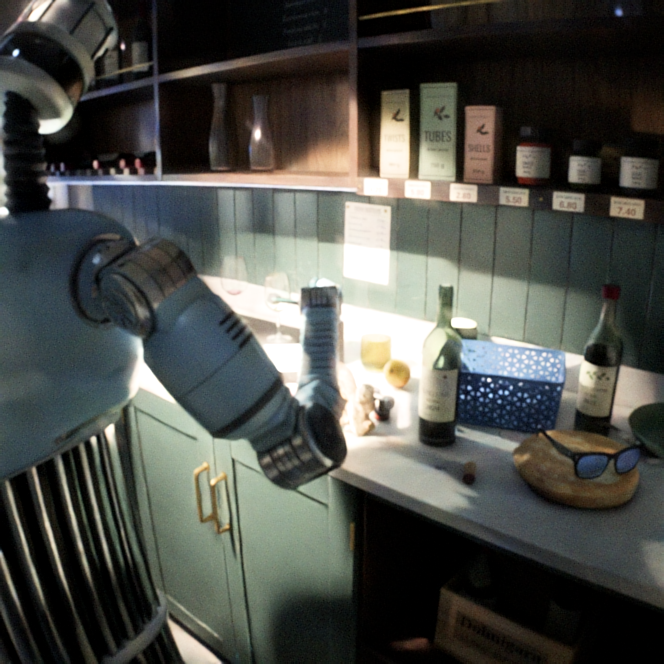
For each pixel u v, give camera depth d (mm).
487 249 1381
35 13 700
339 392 848
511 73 1231
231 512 1310
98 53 812
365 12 1164
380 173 1311
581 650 974
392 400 1237
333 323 939
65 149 2411
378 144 1285
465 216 1399
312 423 723
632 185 918
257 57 1358
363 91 1211
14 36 660
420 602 1271
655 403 1128
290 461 717
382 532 1115
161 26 1598
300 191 1733
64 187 2760
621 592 718
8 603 668
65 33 680
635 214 886
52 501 710
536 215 1279
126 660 851
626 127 1098
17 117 689
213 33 1742
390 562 1169
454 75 1324
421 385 1075
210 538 1407
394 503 997
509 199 1029
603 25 842
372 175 1290
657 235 1109
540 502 898
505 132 1279
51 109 702
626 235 1153
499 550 872
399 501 953
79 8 712
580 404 1089
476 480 970
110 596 847
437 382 1044
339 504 1059
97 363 729
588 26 859
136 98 2056
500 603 1226
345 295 1713
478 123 1092
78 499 749
